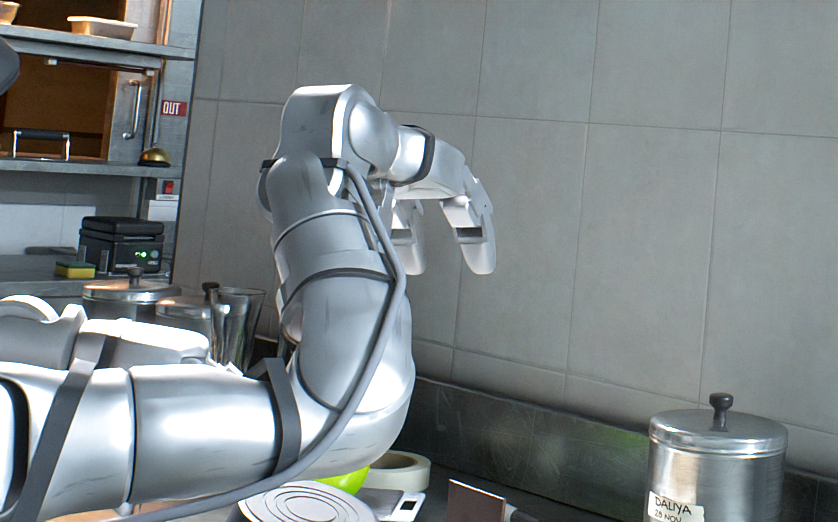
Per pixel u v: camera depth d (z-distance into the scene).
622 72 1.527
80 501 0.603
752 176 1.396
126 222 3.295
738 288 1.390
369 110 0.812
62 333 0.862
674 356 1.432
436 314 1.675
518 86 1.631
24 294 3.002
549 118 1.592
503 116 1.641
